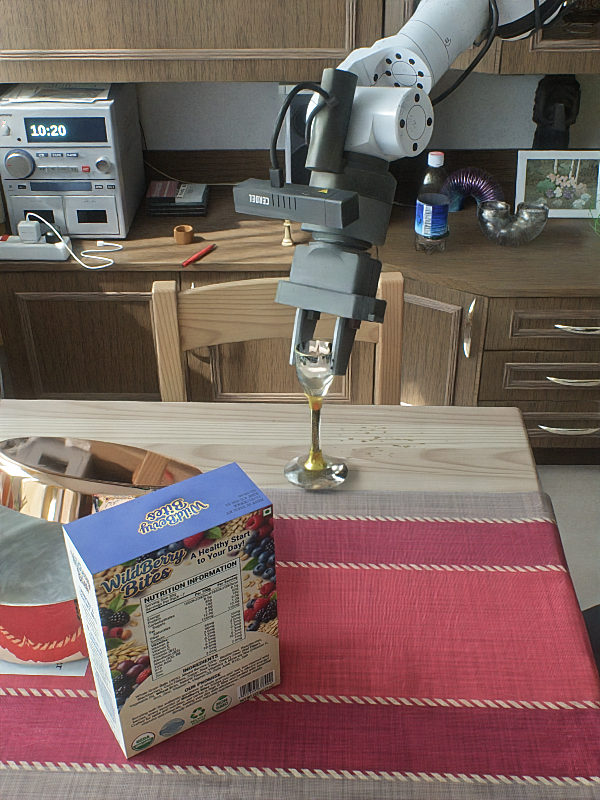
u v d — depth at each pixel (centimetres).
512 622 85.4
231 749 74.5
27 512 81.7
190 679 73.2
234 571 70.0
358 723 76.4
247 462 106.0
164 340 123.1
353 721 76.6
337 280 94.3
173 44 195.9
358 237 92.7
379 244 95.6
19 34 195.4
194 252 210.9
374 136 91.6
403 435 110.1
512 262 205.0
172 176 247.3
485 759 73.5
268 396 226.4
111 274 209.3
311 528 96.4
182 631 70.1
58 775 72.6
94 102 202.0
